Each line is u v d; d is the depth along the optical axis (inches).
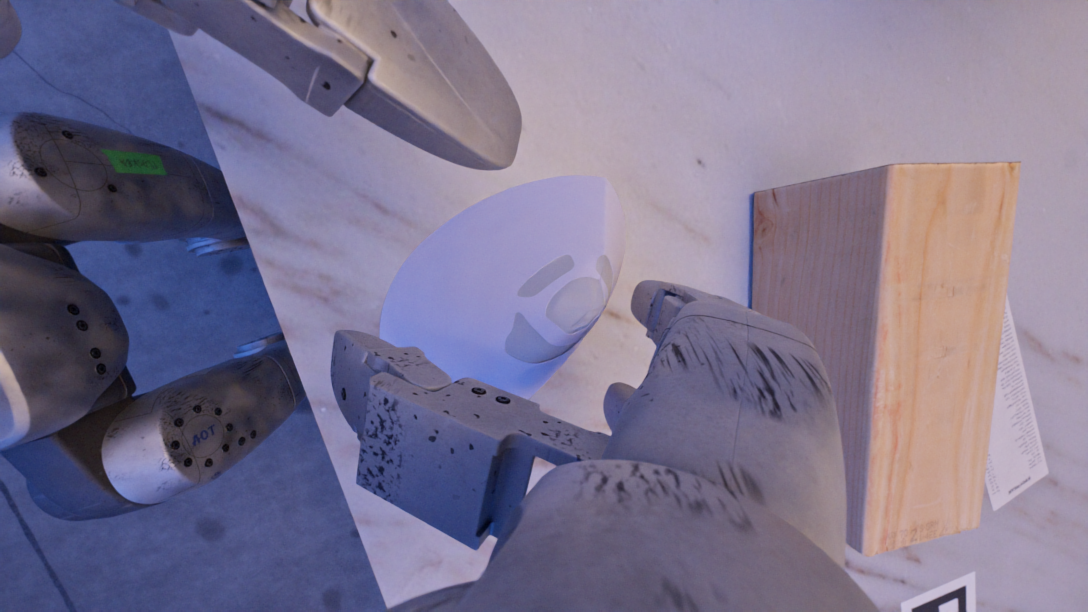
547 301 5.61
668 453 2.41
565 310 5.42
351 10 2.26
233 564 40.41
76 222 12.27
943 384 8.46
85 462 11.80
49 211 11.67
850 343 8.53
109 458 12.21
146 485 12.64
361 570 43.09
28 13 31.61
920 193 7.64
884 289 7.82
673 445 2.47
